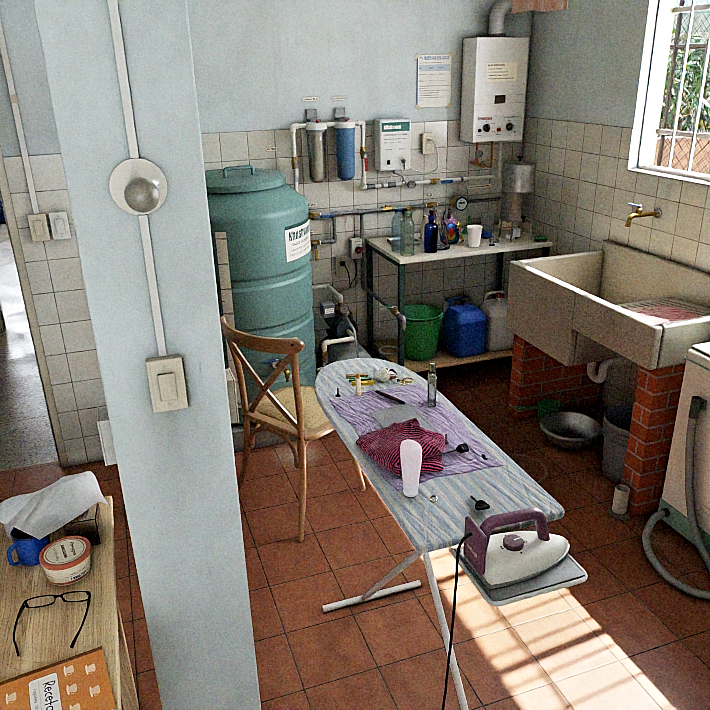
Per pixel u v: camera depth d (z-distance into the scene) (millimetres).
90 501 1732
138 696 2169
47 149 2903
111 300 1344
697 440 2628
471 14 3886
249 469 3378
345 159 3811
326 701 2136
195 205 1332
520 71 3925
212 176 3300
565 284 3114
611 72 3458
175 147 1282
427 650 2313
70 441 3395
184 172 1303
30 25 2725
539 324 3331
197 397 1478
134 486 1505
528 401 3743
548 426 3601
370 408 2040
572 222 3931
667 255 3281
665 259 3275
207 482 1562
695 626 2381
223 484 1577
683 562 2684
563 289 3105
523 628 2392
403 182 3879
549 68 3926
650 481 2909
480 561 1348
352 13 3674
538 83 4045
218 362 1465
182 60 1233
